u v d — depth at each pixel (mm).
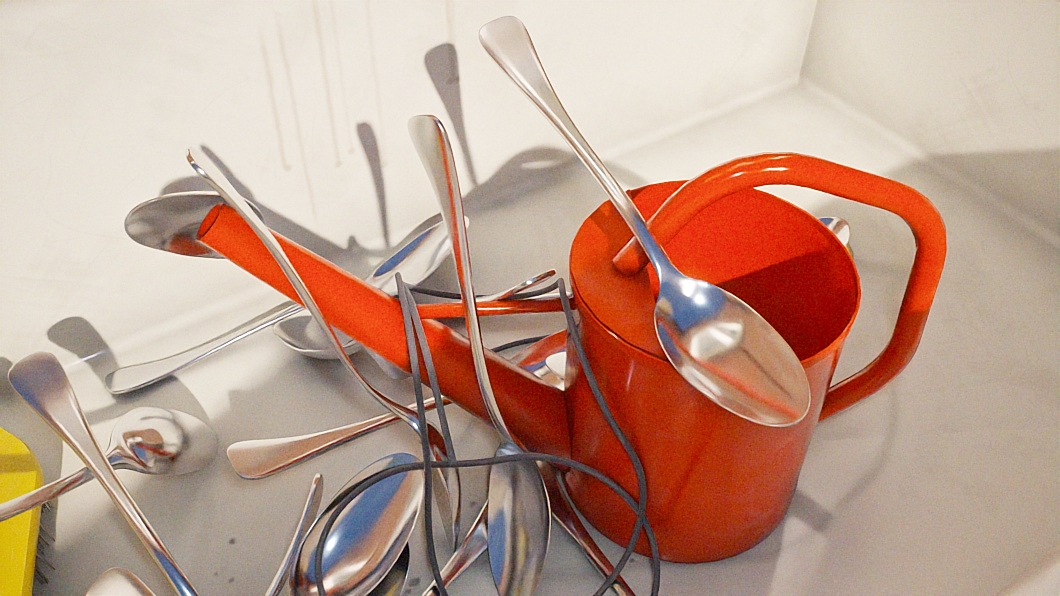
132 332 513
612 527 424
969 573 424
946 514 446
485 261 566
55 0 404
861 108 675
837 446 473
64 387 404
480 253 571
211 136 471
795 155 343
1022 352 520
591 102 606
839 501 450
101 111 432
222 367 504
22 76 404
